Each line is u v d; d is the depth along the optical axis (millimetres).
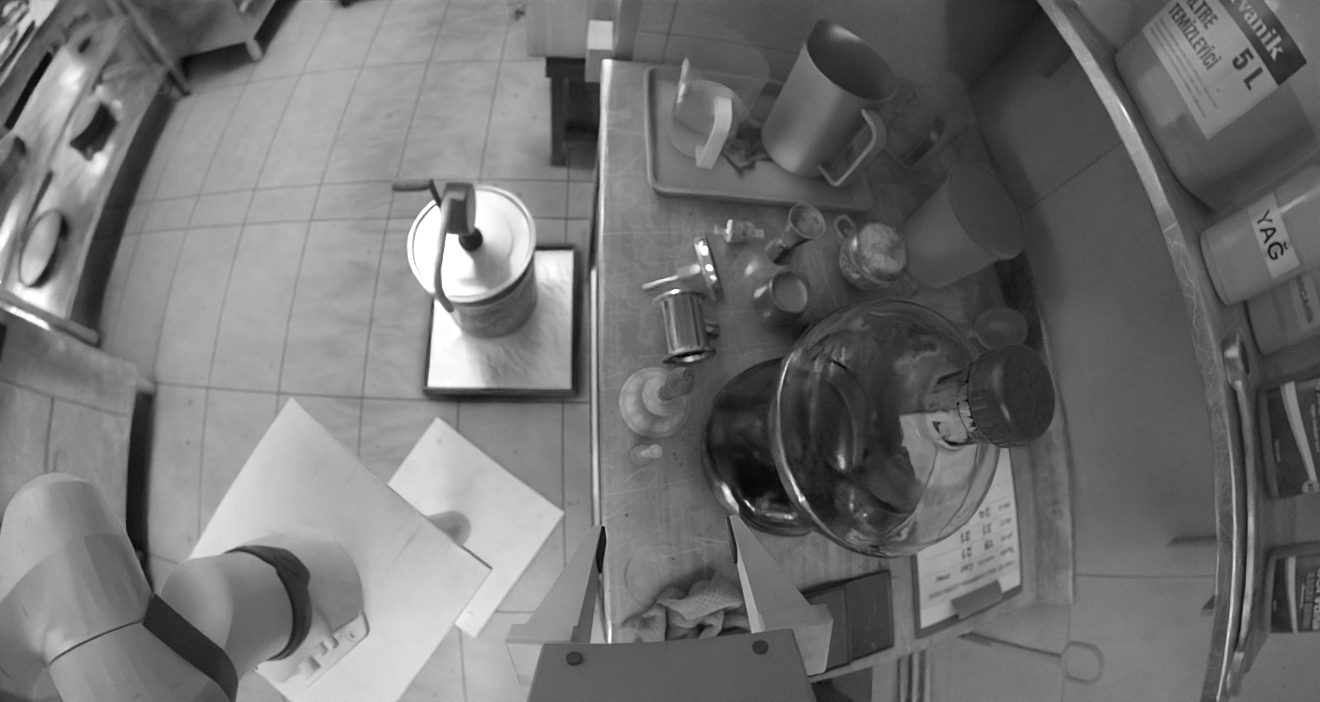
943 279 639
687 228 636
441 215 818
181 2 1137
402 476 1230
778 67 753
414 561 494
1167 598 332
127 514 990
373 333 1350
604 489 521
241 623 257
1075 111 525
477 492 1253
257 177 1437
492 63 1733
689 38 696
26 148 741
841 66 609
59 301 932
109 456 852
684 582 500
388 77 1649
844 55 591
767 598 187
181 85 1422
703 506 530
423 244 1054
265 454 495
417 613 474
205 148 1436
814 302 632
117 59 1255
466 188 897
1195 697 225
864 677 996
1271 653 143
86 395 785
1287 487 145
